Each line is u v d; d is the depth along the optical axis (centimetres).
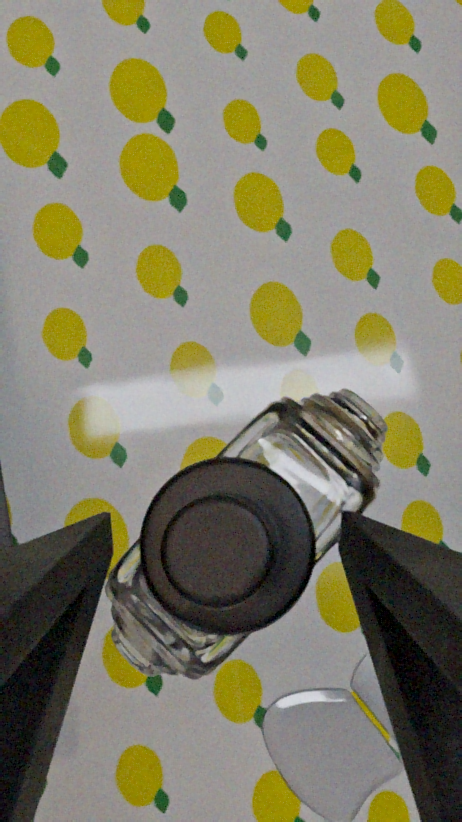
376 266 52.6
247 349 49.8
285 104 53.6
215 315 49.8
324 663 47.0
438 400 51.6
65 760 43.3
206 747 44.8
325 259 52.0
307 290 51.3
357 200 53.3
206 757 44.7
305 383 50.1
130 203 50.1
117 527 46.2
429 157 55.0
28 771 10.1
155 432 47.7
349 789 45.6
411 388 51.4
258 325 50.2
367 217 53.2
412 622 10.3
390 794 46.3
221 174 51.7
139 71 52.0
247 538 10.1
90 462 46.6
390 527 12.8
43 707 10.8
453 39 57.3
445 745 10.3
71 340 47.8
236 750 45.1
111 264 49.1
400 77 55.8
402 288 52.7
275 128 53.1
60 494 45.9
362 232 52.9
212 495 10.3
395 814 46.1
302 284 51.3
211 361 49.2
